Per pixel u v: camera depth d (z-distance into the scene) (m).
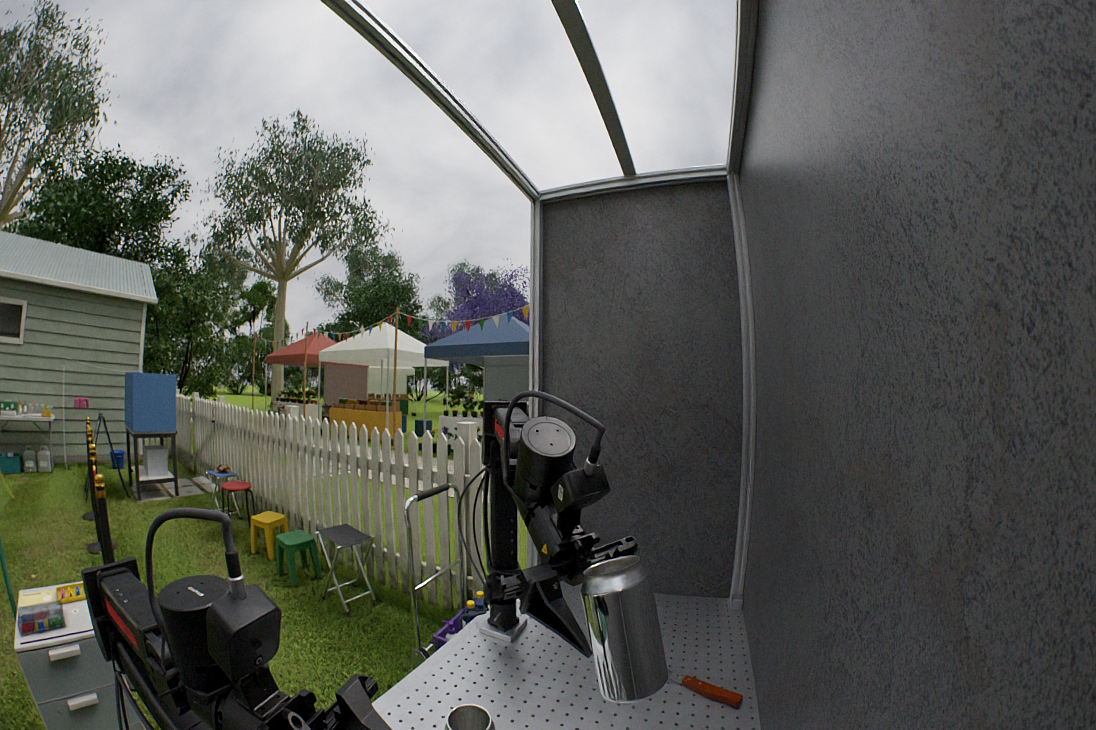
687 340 0.880
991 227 0.081
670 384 0.892
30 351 1.919
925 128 0.117
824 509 0.321
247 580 1.953
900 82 0.128
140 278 4.222
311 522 2.594
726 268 0.847
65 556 1.077
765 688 0.408
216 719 0.133
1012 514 0.065
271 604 0.170
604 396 0.960
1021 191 0.056
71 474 2.288
